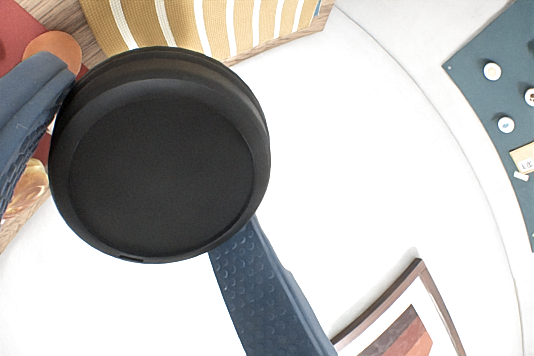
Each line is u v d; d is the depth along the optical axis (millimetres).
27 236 277
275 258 70
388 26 396
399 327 320
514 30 155
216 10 224
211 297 312
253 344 56
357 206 366
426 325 324
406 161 397
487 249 388
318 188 364
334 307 328
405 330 319
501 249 396
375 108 412
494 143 324
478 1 181
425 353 311
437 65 358
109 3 126
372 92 420
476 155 391
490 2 162
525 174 272
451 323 320
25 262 265
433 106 442
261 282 64
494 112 289
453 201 396
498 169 344
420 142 412
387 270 350
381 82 430
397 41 407
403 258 358
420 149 408
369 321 308
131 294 295
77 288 279
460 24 246
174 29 214
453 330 317
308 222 352
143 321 288
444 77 362
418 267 335
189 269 317
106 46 167
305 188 362
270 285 62
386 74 438
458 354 308
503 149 307
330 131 387
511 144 282
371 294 339
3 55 78
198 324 300
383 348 309
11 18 61
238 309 64
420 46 363
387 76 437
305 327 53
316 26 387
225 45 298
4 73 91
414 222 374
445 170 408
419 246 366
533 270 299
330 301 330
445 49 314
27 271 262
